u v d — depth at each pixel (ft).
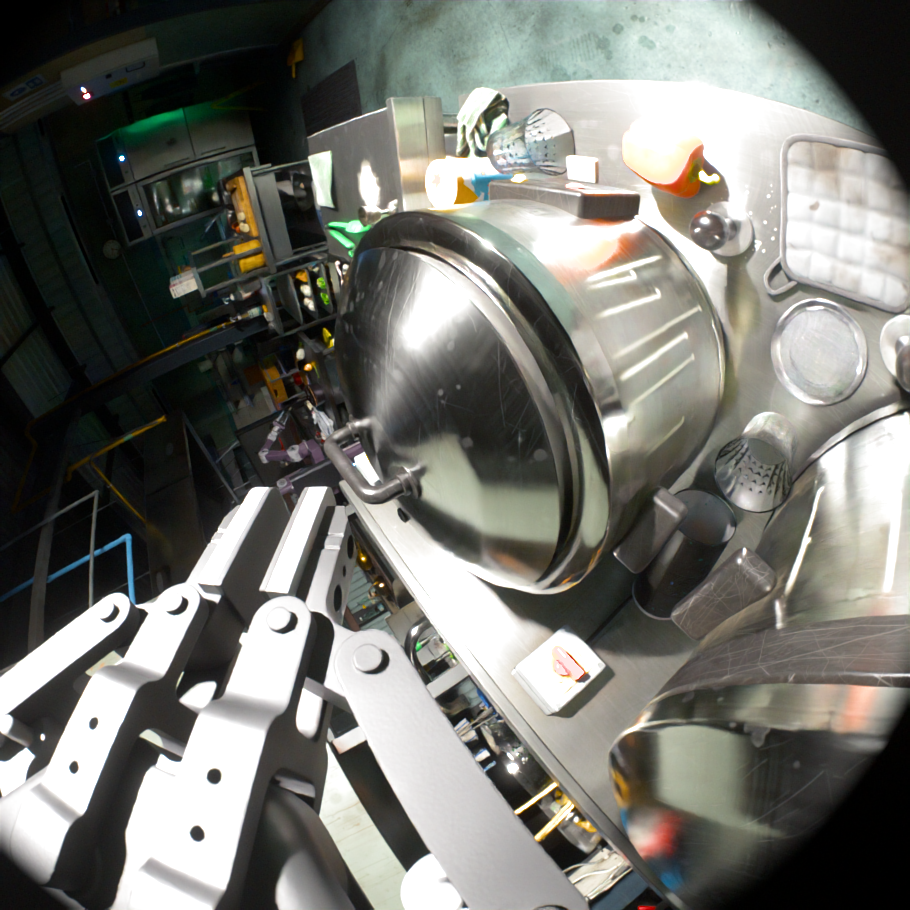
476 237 0.720
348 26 4.415
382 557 9.406
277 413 14.136
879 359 0.503
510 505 0.846
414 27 3.505
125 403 16.406
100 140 7.845
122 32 2.733
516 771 2.396
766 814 0.180
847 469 0.525
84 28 2.178
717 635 0.605
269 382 14.674
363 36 4.354
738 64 1.161
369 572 11.391
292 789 0.169
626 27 1.679
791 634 0.360
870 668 0.171
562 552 0.940
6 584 5.136
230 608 0.249
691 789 0.335
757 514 1.121
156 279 13.981
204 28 3.962
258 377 18.105
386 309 0.912
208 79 9.689
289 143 9.465
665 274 0.834
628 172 1.025
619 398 0.686
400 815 1.698
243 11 3.779
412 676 0.169
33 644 3.237
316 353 8.500
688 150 0.682
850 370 0.610
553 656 1.439
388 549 2.238
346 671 0.174
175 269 13.667
